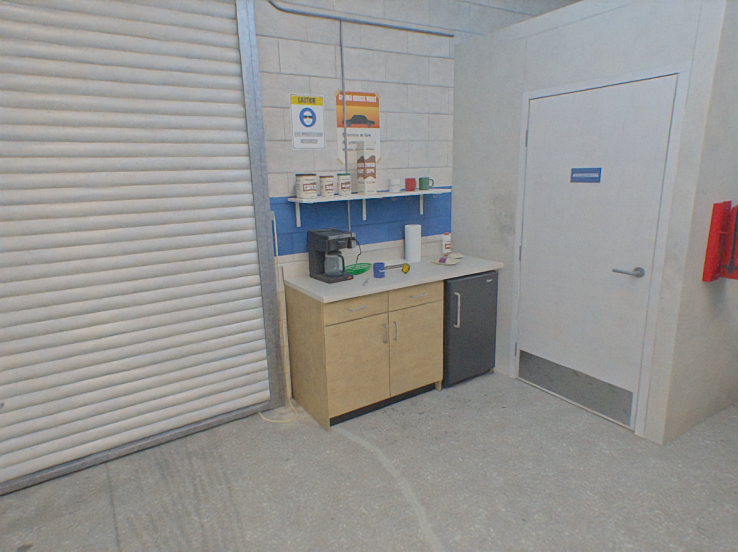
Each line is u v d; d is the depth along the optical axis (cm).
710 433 289.9
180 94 265.2
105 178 253.4
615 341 291.7
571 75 290.3
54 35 232.1
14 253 239.5
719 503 233.0
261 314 315.4
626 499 235.8
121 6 244.2
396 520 224.8
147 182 264.5
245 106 282.6
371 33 327.6
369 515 228.5
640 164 264.1
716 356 296.0
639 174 265.2
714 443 280.0
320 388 299.0
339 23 313.8
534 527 218.9
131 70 251.2
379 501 237.5
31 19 227.0
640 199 266.7
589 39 278.2
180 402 297.4
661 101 251.1
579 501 234.7
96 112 247.2
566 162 301.2
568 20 287.3
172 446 291.1
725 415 309.3
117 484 258.5
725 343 299.5
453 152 384.7
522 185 331.3
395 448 280.7
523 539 212.3
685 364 275.4
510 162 337.9
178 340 289.3
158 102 260.4
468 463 265.1
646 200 264.1
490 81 342.7
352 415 314.3
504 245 353.8
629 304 280.8
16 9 223.6
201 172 278.8
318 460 271.7
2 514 241.0
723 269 256.9
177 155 270.5
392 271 336.0
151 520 231.2
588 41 278.9
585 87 283.4
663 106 250.6
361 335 297.7
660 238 260.4
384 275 317.8
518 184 334.1
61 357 258.2
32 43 228.6
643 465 261.0
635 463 262.7
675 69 243.4
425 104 362.9
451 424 304.5
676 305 259.5
